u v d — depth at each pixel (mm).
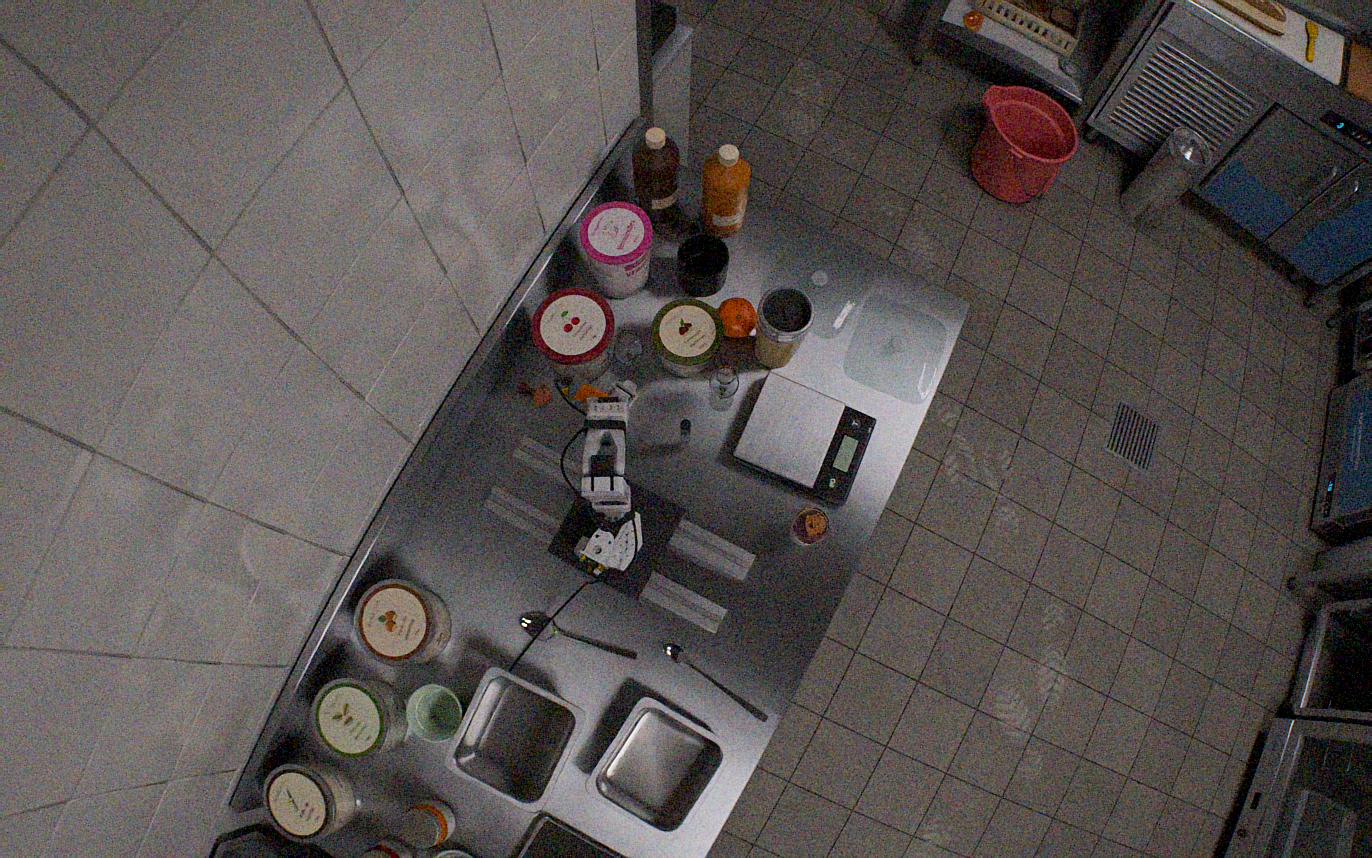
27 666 522
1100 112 2367
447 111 826
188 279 572
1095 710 2024
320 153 662
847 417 1291
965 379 2302
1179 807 1924
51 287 424
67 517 526
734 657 1206
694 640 1212
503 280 1215
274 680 1050
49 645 544
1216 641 2074
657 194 1323
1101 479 2221
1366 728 1531
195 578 761
